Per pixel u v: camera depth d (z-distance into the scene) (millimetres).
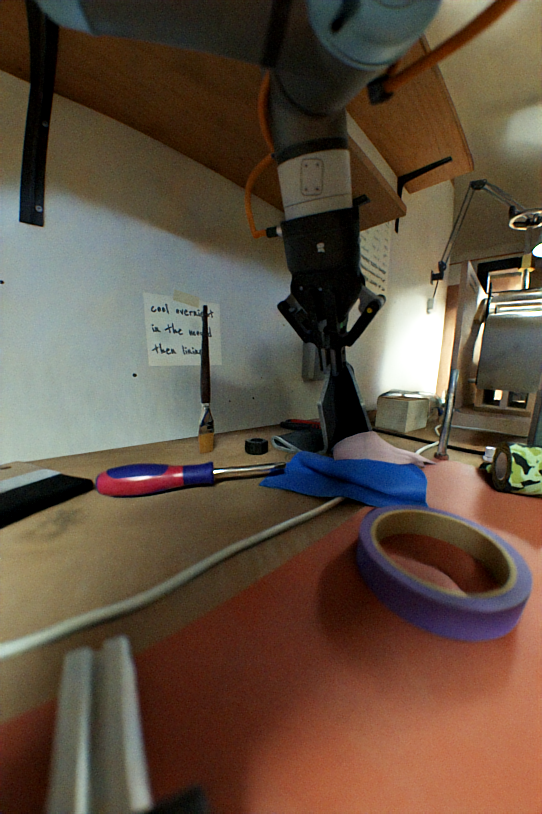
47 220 266
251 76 239
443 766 61
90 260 306
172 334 399
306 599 128
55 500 198
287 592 132
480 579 141
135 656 93
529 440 372
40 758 55
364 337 817
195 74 234
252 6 82
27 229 255
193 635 105
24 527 166
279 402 594
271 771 62
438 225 1164
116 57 205
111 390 352
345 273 236
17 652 83
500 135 1229
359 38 85
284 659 97
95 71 216
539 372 617
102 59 205
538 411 304
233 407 506
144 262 352
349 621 115
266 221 486
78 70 212
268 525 195
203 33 91
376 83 124
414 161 739
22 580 122
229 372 487
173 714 75
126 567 142
